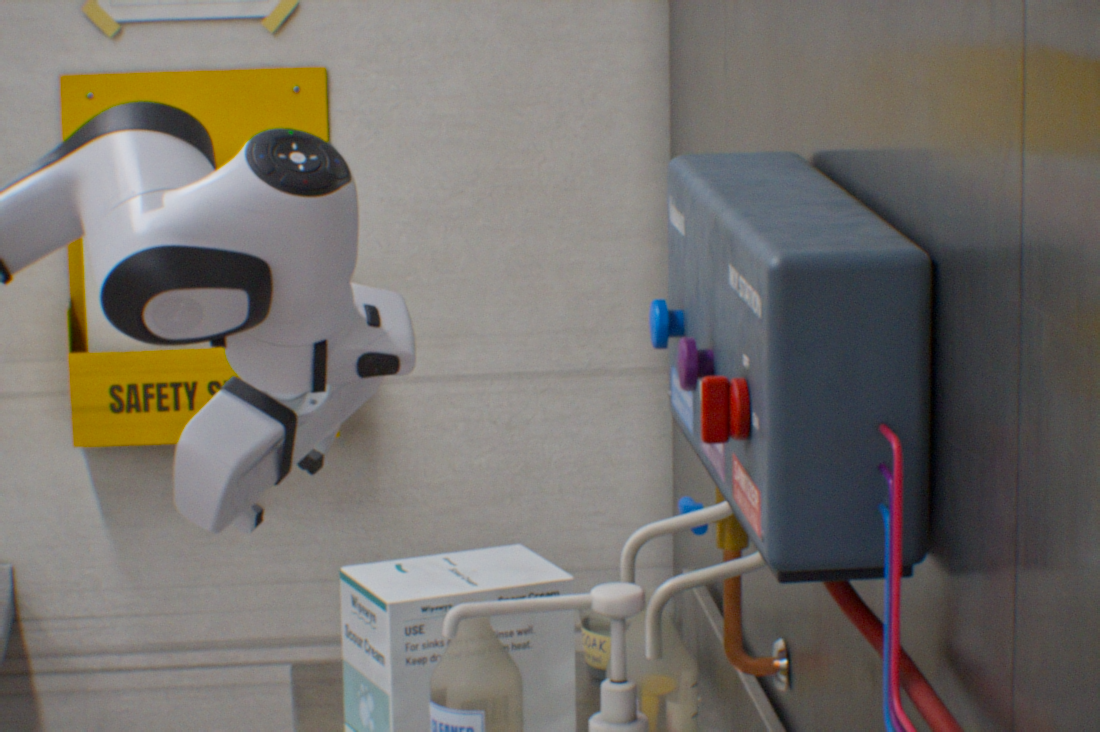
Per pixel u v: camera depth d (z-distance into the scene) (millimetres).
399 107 3579
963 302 2163
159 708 3703
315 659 3711
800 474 2253
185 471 2104
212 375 3530
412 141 3589
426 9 3558
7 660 3671
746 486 2353
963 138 2143
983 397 2114
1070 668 1909
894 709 2230
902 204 2352
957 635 2217
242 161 1992
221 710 3712
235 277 1990
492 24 3570
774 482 2256
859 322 2233
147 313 1993
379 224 3606
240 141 3561
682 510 2900
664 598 2539
